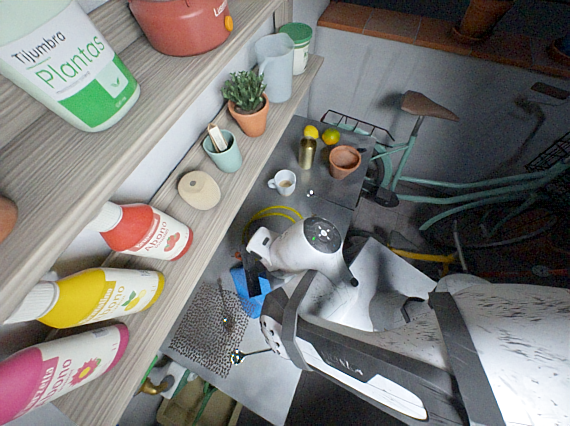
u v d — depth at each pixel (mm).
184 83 219
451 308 154
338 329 193
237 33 257
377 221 1582
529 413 108
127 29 245
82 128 183
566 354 105
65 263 304
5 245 148
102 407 295
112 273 261
